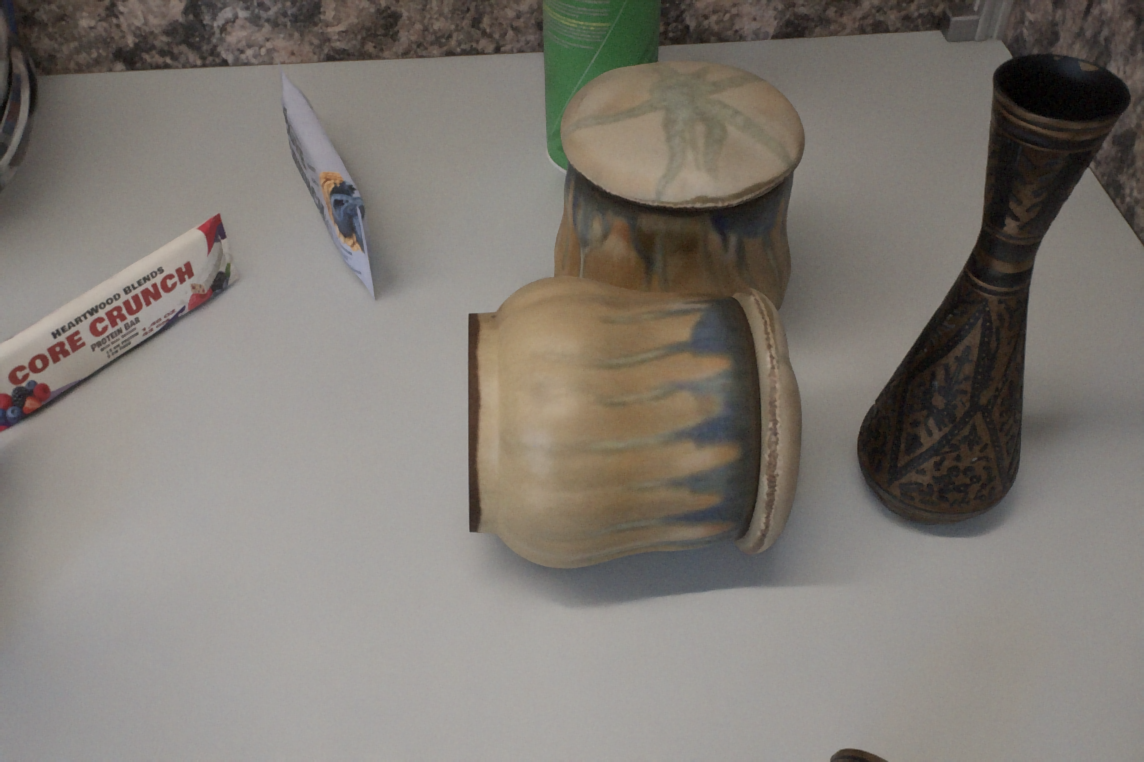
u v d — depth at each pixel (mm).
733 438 409
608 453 401
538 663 446
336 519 498
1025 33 748
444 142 706
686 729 426
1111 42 645
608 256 503
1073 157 362
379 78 760
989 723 426
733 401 409
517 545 432
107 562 484
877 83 746
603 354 407
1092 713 428
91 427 539
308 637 456
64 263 626
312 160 602
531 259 624
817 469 514
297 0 745
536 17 765
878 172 676
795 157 485
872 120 715
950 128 707
